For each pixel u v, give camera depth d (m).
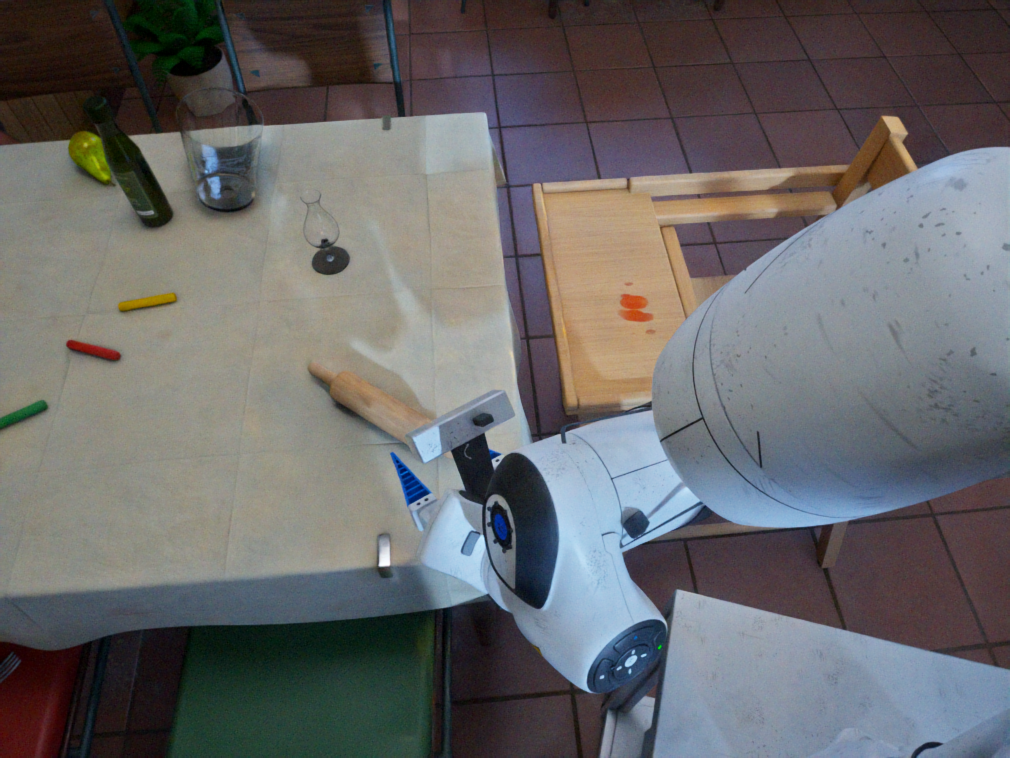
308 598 0.856
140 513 0.837
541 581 0.473
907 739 0.701
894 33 2.717
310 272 1.044
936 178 0.200
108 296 1.020
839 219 0.228
